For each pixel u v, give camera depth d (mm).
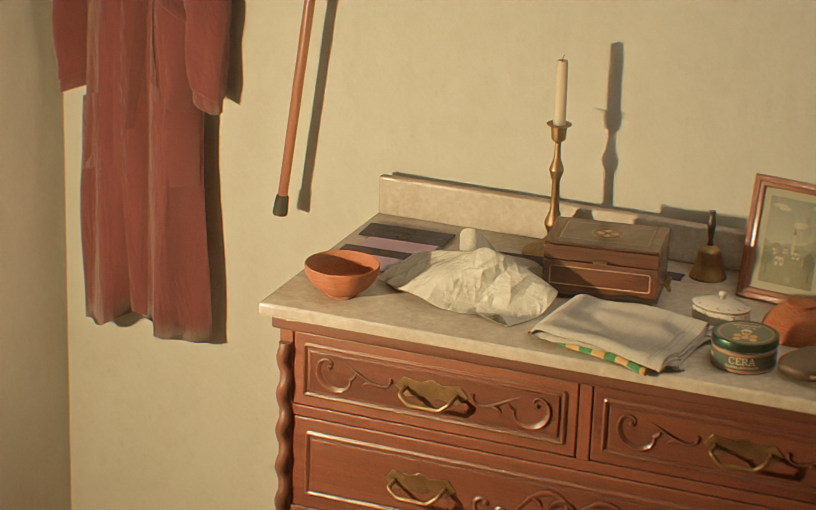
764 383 3449
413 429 3692
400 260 3878
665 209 3948
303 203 4205
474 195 4026
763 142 3846
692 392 3477
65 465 4563
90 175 4259
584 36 3905
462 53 3997
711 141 3879
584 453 3592
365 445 3731
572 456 3607
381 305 3695
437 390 3649
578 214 3964
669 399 3496
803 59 3777
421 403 3669
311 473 3787
